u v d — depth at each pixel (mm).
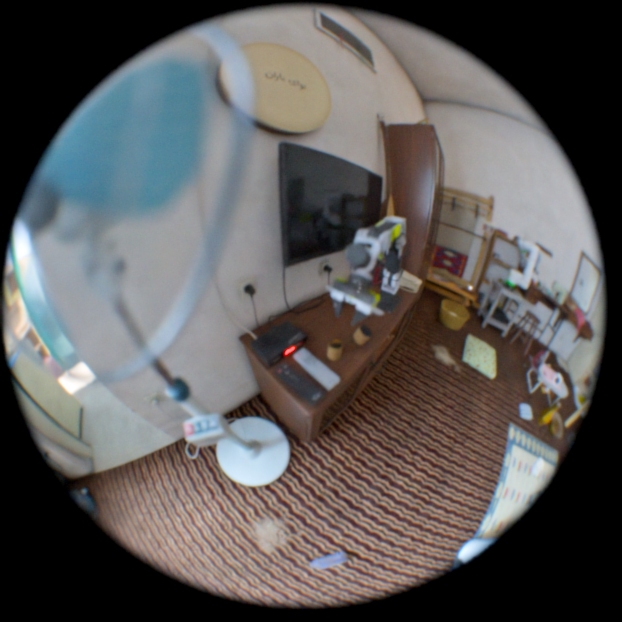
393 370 1074
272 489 484
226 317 615
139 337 187
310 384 465
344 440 709
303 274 815
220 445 635
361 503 399
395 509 325
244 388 850
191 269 453
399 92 573
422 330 1408
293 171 429
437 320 1522
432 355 1141
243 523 298
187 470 474
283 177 422
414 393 893
